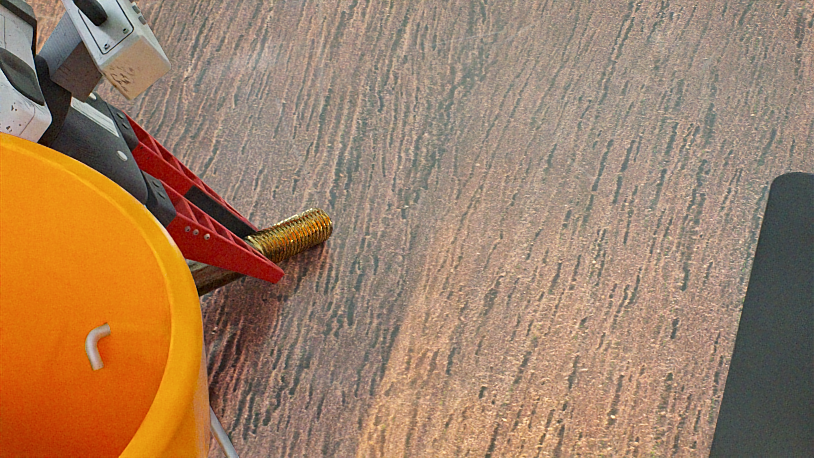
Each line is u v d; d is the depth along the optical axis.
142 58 0.910
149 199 0.962
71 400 0.646
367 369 0.989
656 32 1.279
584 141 1.168
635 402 0.964
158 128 1.187
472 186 1.129
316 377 0.984
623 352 0.998
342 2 1.320
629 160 1.150
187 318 0.545
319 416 0.959
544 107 1.202
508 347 1.003
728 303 1.031
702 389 0.972
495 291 1.043
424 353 0.999
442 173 1.141
